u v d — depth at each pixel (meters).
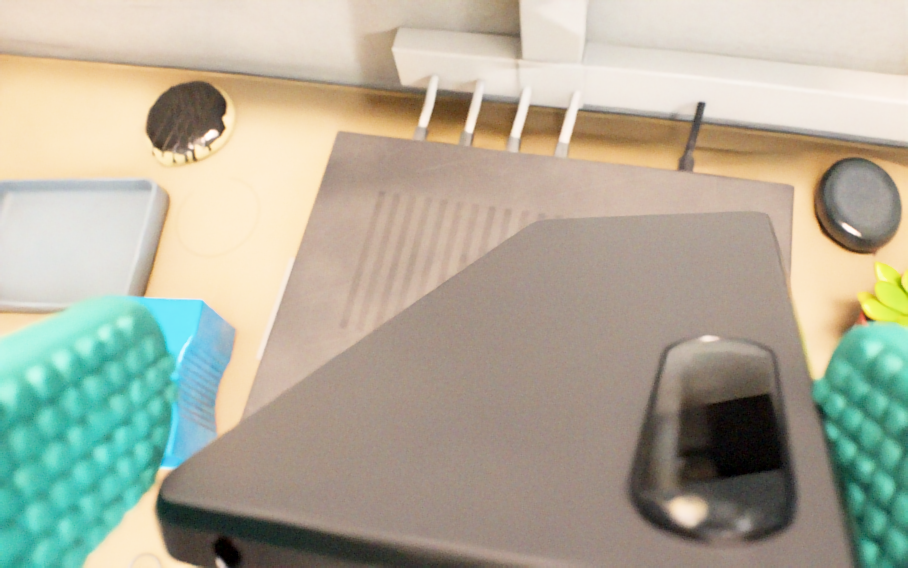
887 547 0.055
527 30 0.421
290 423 0.078
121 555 0.428
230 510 0.061
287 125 0.542
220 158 0.538
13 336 0.053
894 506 0.054
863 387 0.060
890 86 0.407
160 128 0.539
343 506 0.060
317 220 0.444
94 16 0.542
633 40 0.438
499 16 0.445
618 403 0.074
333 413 0.080
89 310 0.061
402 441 0.071
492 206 0.431
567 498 0.058
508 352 0.093
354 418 0.078
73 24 0.559
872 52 0.399
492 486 0.061
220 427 0.452
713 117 0.492
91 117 0.574
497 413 0.075
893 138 0.434
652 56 0.437
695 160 0.482
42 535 0.051
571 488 0.059
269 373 0.407
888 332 0.059
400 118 0.530
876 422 0.059
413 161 0.452
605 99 0.467
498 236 0.422
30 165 0.563
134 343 0.066
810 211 0.456
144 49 0.573
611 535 0.052
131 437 0.064
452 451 0.068
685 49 0.435
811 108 0.427
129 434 0.063
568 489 0.059
